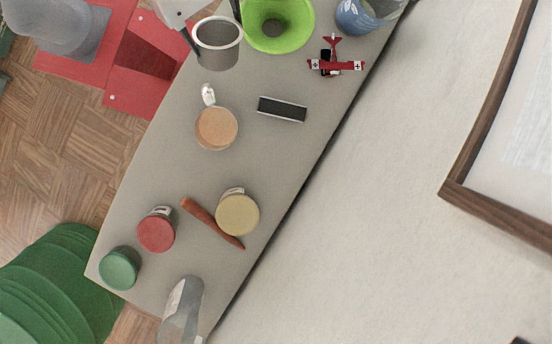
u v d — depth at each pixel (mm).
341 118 751
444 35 498
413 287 296
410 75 560
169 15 415
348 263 437
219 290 793
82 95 1542
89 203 1628
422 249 316
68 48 591
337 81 738
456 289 244
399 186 421
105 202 1635
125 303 1714
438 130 397
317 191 709
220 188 755
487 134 291
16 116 1517
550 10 251
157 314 792
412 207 371
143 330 1764
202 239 769
